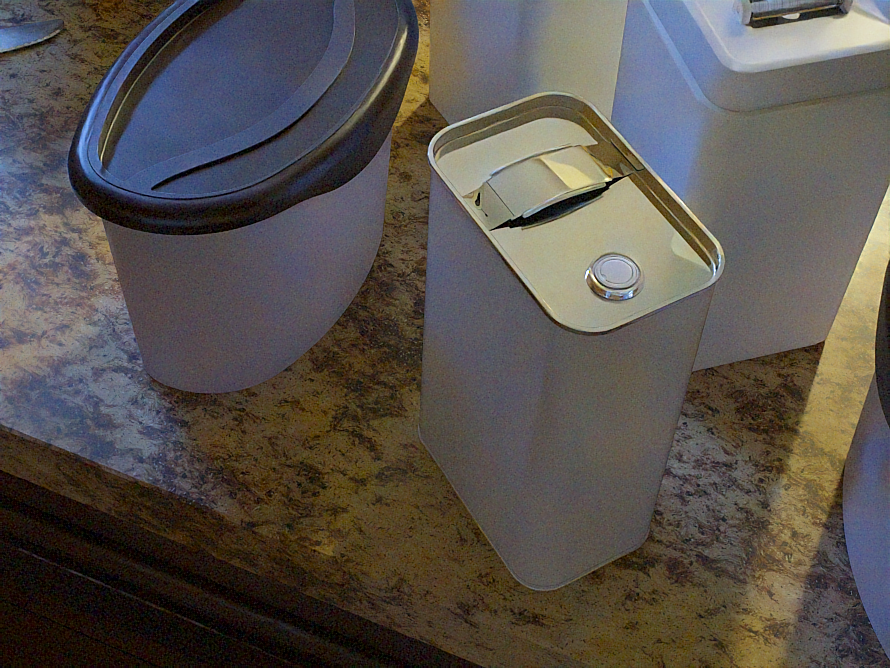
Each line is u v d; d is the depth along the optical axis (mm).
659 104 628
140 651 1617
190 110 629
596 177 550
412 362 713
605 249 532
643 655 621
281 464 673
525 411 558
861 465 634
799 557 653
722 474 679
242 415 689
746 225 633
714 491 673
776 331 706
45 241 752
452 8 751
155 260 618
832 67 574
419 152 802
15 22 856
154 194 587
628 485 600
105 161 608
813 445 691
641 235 537
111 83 627
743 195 617
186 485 664
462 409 618
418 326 727
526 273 523
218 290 634
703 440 691
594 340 506
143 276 631
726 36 591
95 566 1569
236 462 673
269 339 678
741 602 638
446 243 565
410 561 645
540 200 539
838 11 627
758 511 667
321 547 647
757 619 633
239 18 668
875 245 772
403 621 658
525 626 627
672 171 630
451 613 635
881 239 775
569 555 619
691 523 662
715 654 622
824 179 624
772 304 687
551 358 521
